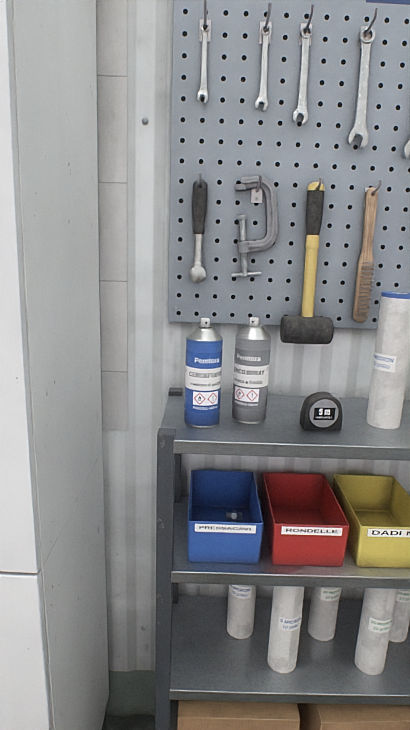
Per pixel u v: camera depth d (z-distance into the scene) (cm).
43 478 69.6
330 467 114.0
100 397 106.9
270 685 97.2
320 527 88.9
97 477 106.4
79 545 91.9
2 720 75.5
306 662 103.0
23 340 60.7
